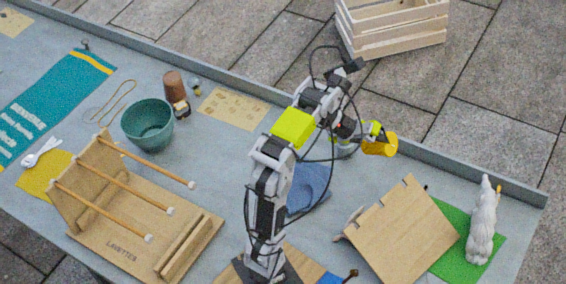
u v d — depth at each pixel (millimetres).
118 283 1581
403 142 1716
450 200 1637
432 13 2984
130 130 1862
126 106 1998
